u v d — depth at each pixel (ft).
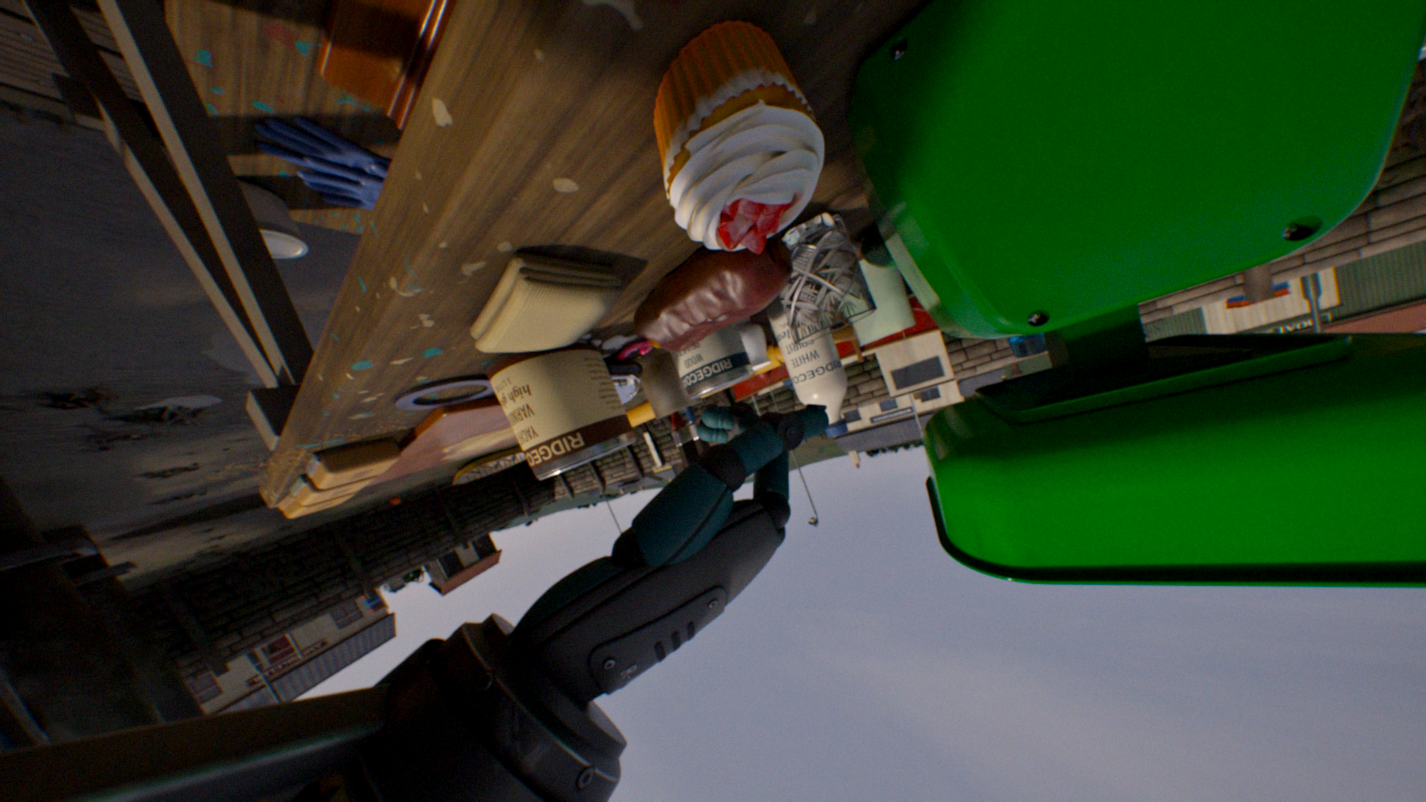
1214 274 0.327
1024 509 0.419
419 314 0.581
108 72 1.345
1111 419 0.396
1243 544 0.331
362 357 0.648
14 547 8.947
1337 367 0.319
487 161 0.360
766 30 0.339
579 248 0.573
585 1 0.264
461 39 0.320
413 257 0.463
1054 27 0.330
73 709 8.969
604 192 0.469
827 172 0.642
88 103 1.305
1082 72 0.329
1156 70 0.308
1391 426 0.280
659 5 0.284
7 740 9.370
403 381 0.824
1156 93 0.312
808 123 0.340
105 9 0.968
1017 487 0.420
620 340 1.190
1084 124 0.338
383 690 0.200
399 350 0.673
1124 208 0.341
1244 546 0.331
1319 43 0.268
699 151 0.328
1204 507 0.340
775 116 0.322
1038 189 0.367
